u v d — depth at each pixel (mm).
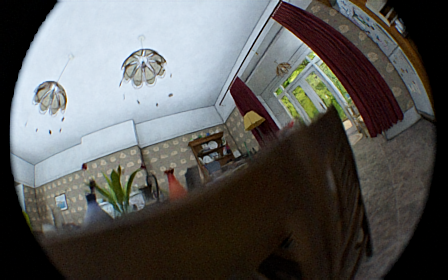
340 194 175
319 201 134
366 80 721
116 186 437
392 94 461
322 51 1082
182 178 2670
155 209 58
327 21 823
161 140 2858
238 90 2657
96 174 1687
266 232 79
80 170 1647
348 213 174
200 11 1220
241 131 3270
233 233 70
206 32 1626
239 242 68
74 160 1634
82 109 1368
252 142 3031
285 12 1125
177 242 55
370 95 728
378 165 604
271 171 102
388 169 437
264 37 1768
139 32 1084
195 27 1457
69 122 1274
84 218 149
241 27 1756
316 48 1094
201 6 1144
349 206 186
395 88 420
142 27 1043
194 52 1920
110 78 1388
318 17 889
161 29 1230
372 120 809
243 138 3284
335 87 1972
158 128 2985
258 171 96
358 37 596
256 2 1283
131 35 1049
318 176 133
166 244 51
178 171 2709
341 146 249
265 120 2395
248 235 73
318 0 694
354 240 154
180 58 1898
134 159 2211
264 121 2380
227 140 3593
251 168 94
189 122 3409
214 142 3341
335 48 882
